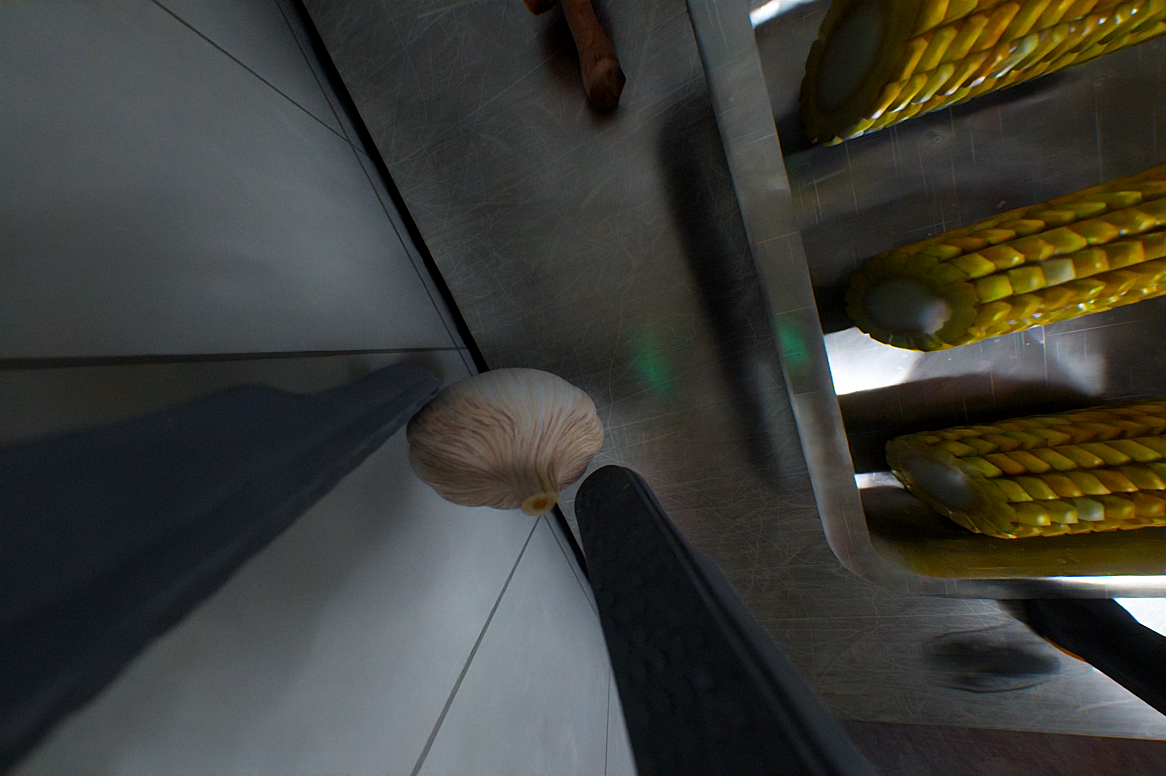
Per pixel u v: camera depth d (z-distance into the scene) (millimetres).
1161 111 90
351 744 62
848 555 108
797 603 162
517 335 152
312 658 61
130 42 74
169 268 64
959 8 63
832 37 84
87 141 60
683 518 162
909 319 94
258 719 52
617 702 175
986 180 101
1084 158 96
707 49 78
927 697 162
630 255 131
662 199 123
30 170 52
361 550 78
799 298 90
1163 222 65
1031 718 153
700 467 152
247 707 52
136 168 65
